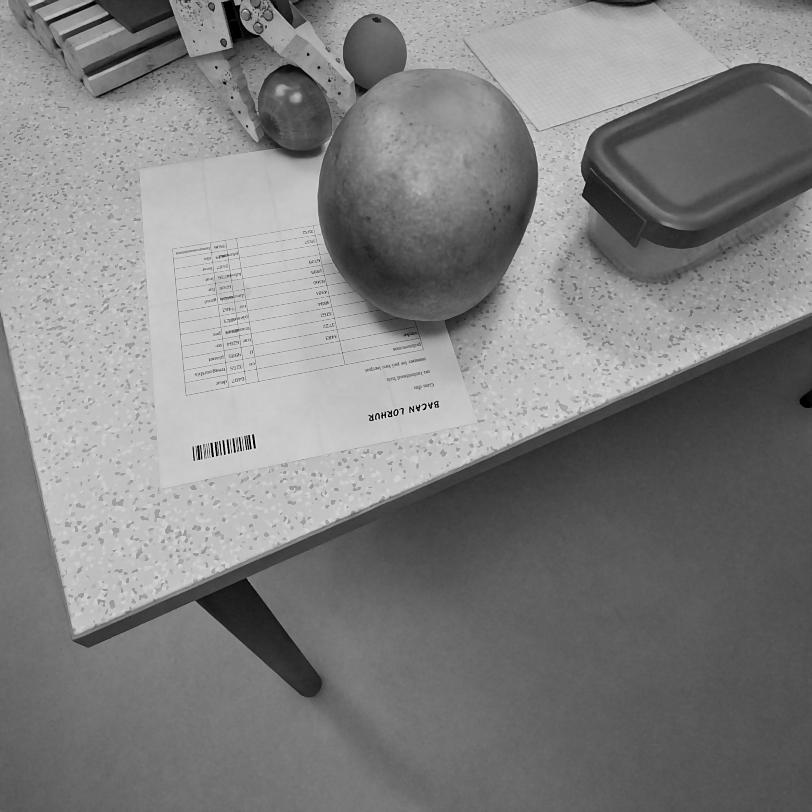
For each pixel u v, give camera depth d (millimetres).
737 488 1179
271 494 363
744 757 974
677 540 1131
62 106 514
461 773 959
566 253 449
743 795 950
